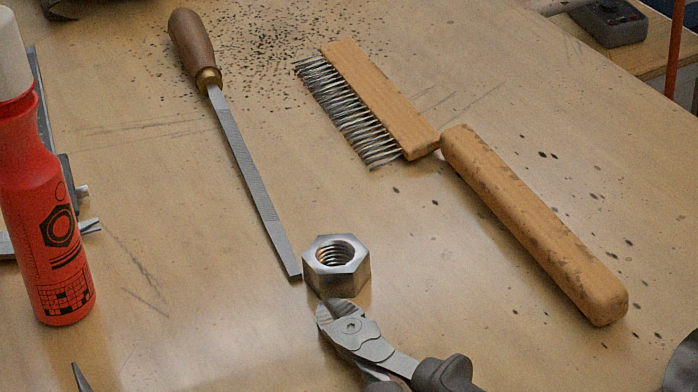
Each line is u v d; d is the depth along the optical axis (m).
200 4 0.781
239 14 0.763
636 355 0.465
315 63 0.697
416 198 0.570
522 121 0.622
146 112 0.663
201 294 0.520
